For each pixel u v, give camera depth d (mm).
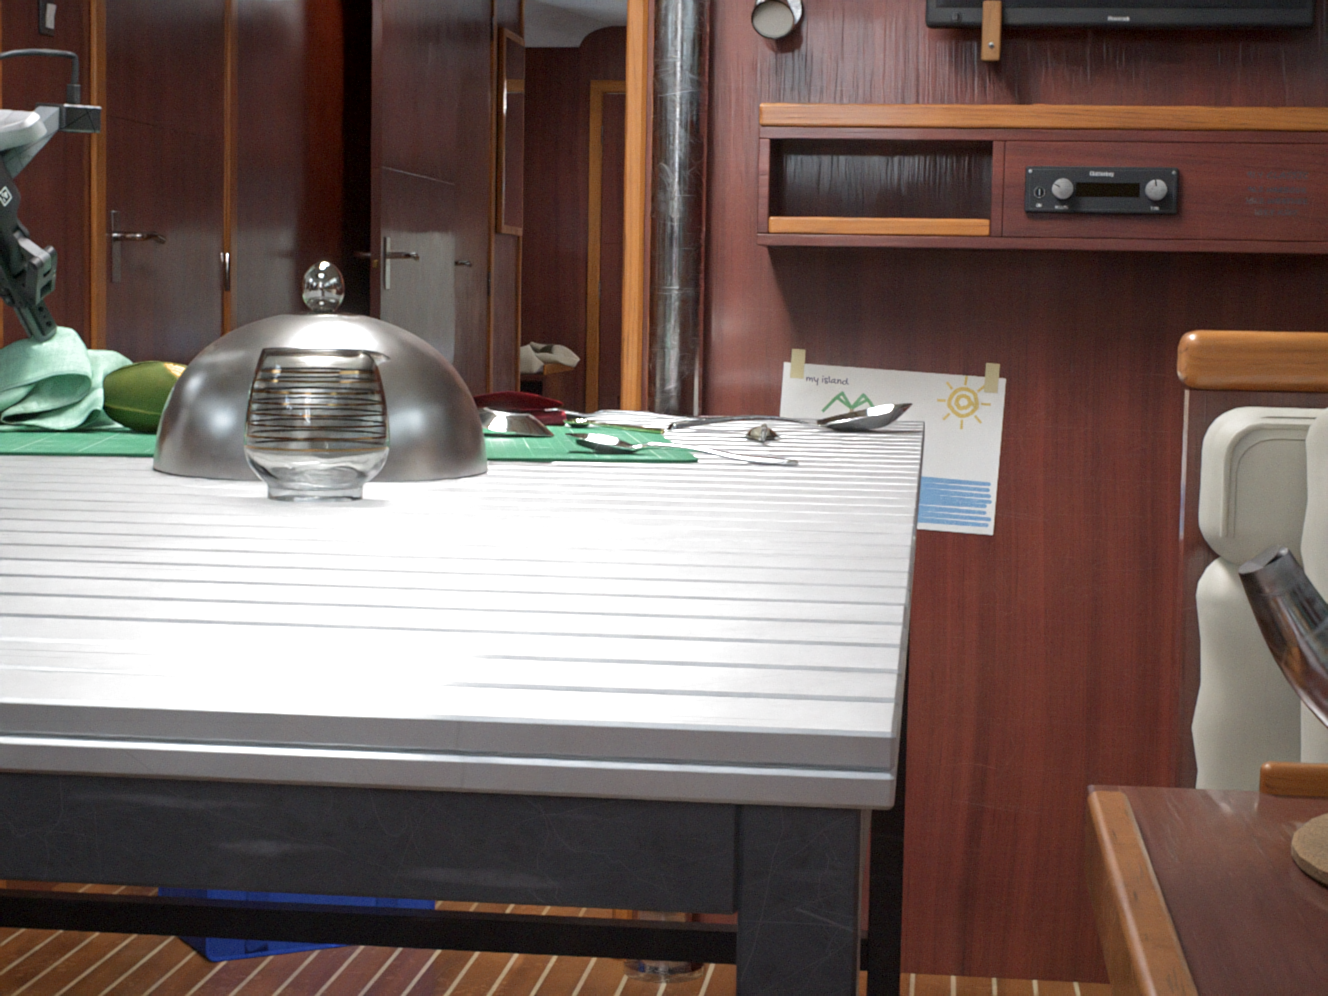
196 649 841
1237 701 1524
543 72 9501
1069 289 3125
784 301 3173
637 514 1399
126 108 3821
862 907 3228
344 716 723
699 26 3077
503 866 727
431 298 5650
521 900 727
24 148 2049
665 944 2614
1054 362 3135
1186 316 3109
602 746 714
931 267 3145
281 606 960
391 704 736
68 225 3590
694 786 708
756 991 721
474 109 6574
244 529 1269
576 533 1279
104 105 3697
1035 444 3147
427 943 2647
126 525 1279
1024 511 3156
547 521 1345
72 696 740
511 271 7205
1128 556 3144
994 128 2955
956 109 2955
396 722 721
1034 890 3197
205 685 765
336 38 5104
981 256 3136
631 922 2638
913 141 2994
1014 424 3148
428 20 5534
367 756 719
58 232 3551
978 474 3158
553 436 2114
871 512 1440
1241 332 1581
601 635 899
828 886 715
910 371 3160
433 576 1072
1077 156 2943
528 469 1747
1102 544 3147
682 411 3113
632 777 710
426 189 5564
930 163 3134
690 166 3087
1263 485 1490
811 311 3170
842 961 717
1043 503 3152
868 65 3133
